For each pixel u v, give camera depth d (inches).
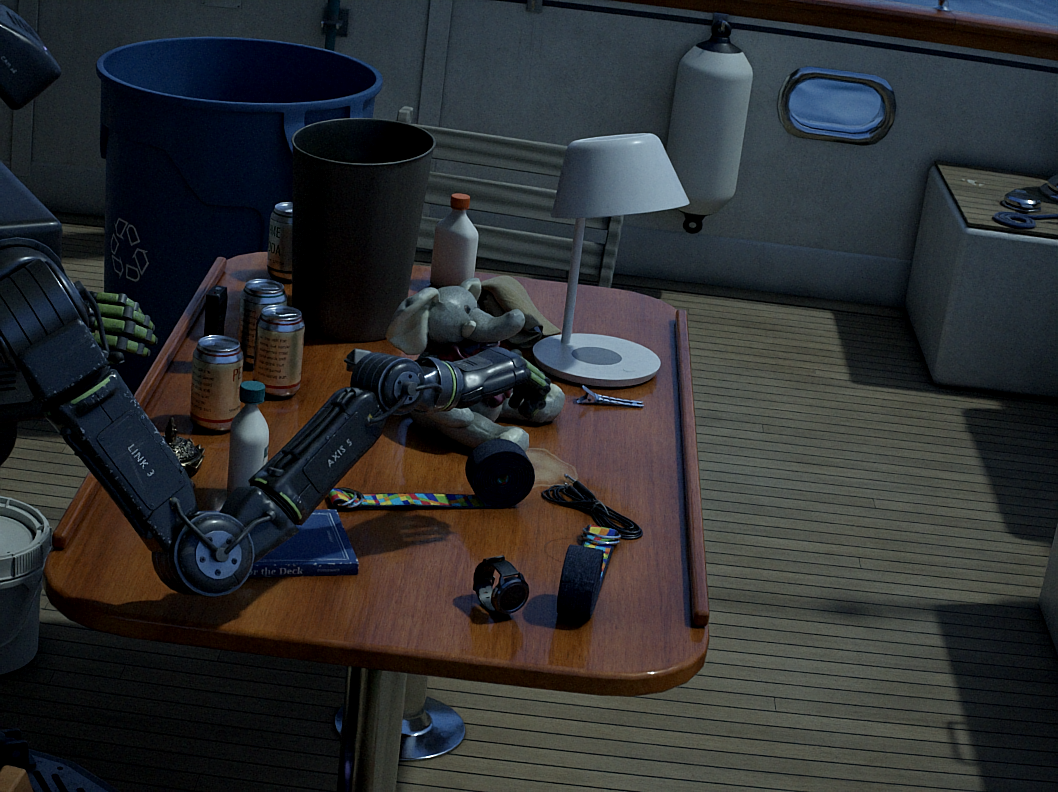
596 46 216.83
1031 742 140.44
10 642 130.61
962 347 202.66
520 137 221.16
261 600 88.85
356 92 179.21
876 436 190.64
